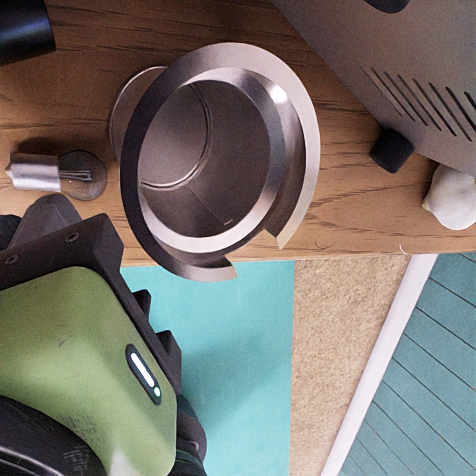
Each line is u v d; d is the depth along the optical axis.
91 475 0.100
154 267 0.408
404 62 0.172
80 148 0.221
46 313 0.088
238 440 0.626
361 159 0.280
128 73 0.208
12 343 0.085
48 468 0.087
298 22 0.209
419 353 1.590
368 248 0.329
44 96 0.203
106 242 0.107
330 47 0.210
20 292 0.097
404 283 1.595
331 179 0.282
